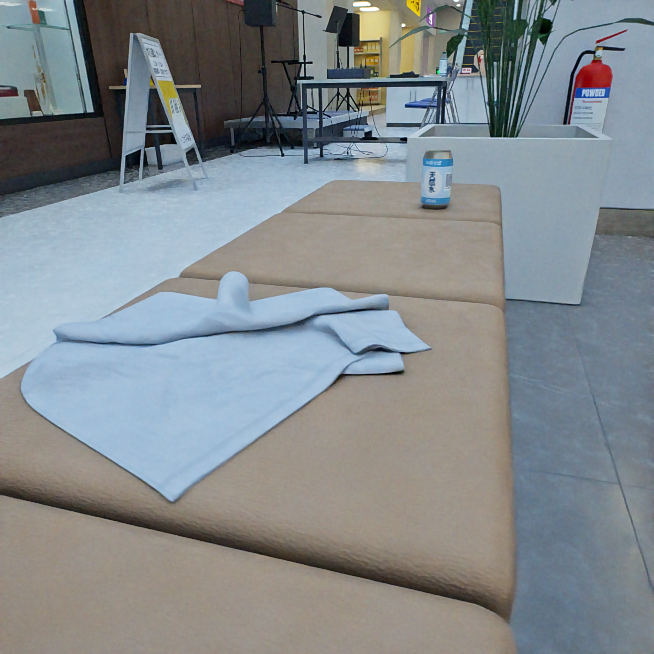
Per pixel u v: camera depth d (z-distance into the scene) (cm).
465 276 76.6
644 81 226.2
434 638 26.7
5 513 35.1
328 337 57.2
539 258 171.5
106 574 30.6
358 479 37.6
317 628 27.3
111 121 475.9
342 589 29.5
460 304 66.9
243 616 28.0
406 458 39.6
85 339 57.4
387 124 911.4
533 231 168.6
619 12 219.0
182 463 39.1
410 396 47.4
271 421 43.9
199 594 29.3
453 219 111.3
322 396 47.7
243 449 40.9
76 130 438.2
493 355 54.7
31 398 47.7
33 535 33.3
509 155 161.5
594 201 160.2
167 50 545.4
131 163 496.0
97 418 44.7
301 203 125.9
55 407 46.3
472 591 30.9
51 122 412.5
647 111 230.2
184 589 29.6
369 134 747.3
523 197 165.3
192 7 581.2
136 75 363.4
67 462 39.8
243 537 34.6
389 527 33.5
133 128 379.8
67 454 40.7
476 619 27.7
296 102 743.1
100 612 28.4
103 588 29.7
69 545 32.6
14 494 39.5
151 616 28.1
